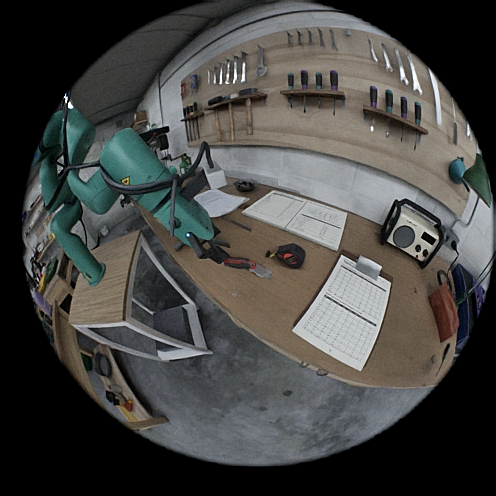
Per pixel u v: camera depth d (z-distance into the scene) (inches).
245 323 11.61
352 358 7.45
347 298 12.33
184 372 25.81
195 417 12.71
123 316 9.42
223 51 15.61
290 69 13.94
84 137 3.18
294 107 19.09
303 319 11.36
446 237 10.39
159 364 25.75
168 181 6.92
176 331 29.41
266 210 24.99
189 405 16.26
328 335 9.77
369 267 14.49
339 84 11.90
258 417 15.45
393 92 6.95
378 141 14.14
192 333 32.66
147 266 58.30
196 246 8.54
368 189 20.78
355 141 16.74
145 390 15.21
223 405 18.53
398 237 15.27
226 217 23.54
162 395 16.34
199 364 29.00
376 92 8.32
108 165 4.31
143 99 47.86
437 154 7.04
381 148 14.43
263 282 14.97
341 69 9.57
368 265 14.69
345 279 14.14
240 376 27.09
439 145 5.87
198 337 31.91
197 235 8.96
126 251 16.98
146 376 20.19
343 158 20.93
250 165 35.09
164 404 13.48
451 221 9.12
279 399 20.55
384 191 18.75
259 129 25.91
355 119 14.48
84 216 56.06
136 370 20.41
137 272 54.90
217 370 28.16
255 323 11.52
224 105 25.45
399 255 15.66
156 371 23.25
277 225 21.78
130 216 99.44
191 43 13.79
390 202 18.79
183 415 12.11
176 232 8.25
